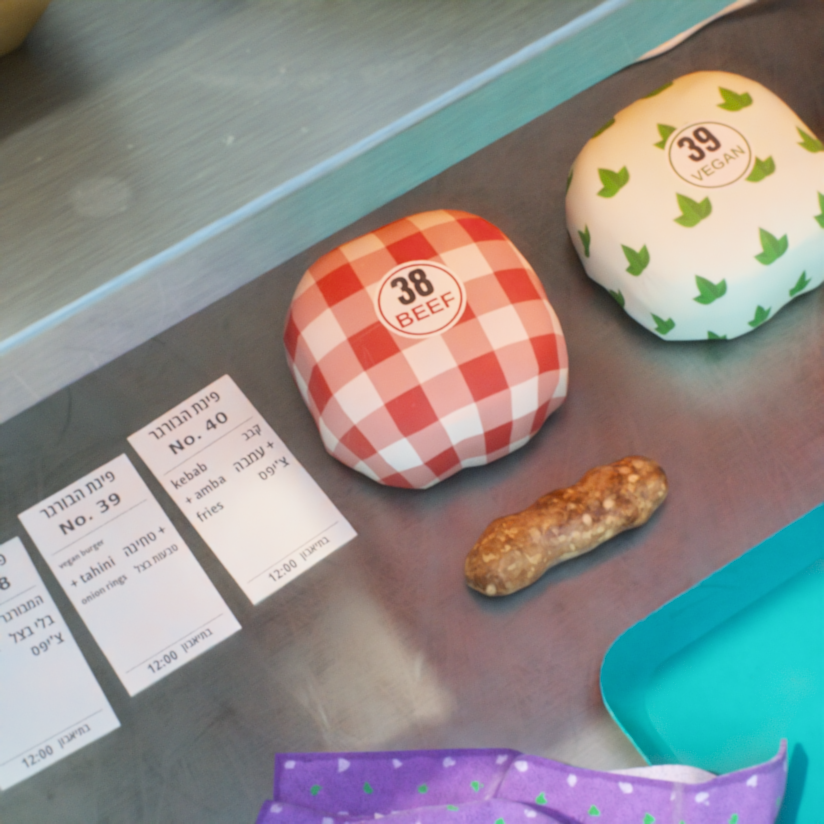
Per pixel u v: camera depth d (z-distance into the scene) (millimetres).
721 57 1072
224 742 903
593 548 937
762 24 1081
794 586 918
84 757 904
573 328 996
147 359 1004
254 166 522
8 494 972
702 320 960
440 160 547
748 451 957
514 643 917
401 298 929
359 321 928
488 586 915
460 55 535
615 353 988
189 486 966
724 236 941
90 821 889
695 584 903
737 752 882
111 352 526
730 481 949
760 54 1071
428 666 914
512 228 1028
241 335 1007
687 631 908
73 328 509
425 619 926
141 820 888
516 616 923
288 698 911
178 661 922
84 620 936
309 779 889
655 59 1074
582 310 1001
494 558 914
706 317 958
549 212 1031
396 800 882
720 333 971
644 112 982
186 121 531
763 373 977
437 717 902
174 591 940
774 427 962
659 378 979
